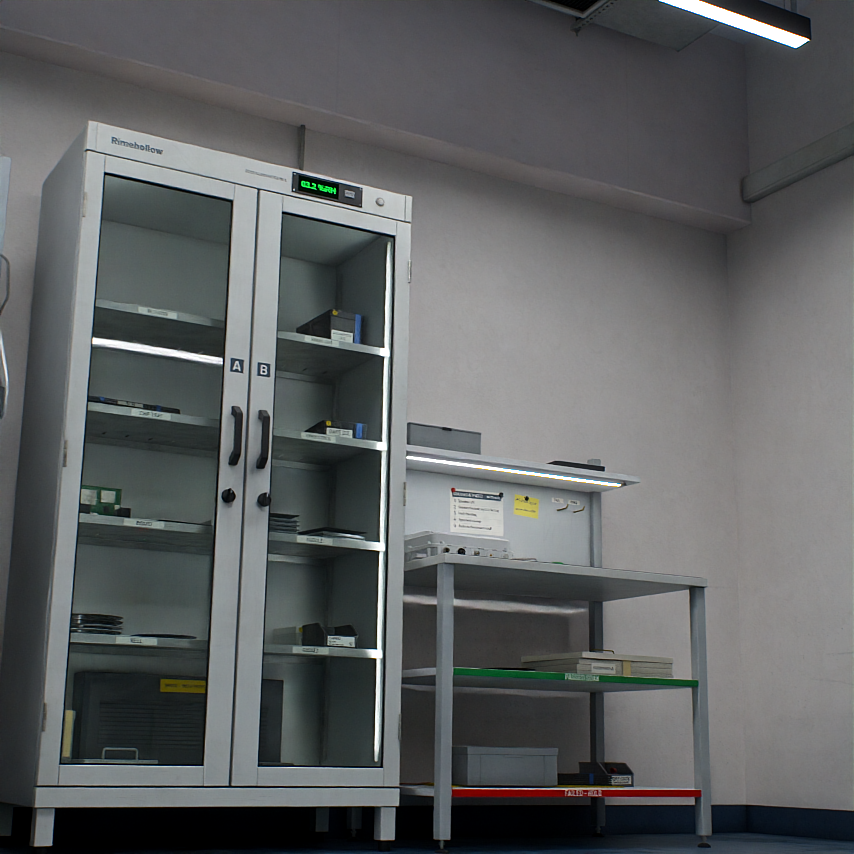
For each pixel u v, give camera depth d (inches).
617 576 164.50
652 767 193.56
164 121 175.19
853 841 182.05
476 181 197.88
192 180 151.49
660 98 210.89
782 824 193.48
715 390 213.01
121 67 169.67
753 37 220.24
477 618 184.06
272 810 164.72
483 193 198.09
